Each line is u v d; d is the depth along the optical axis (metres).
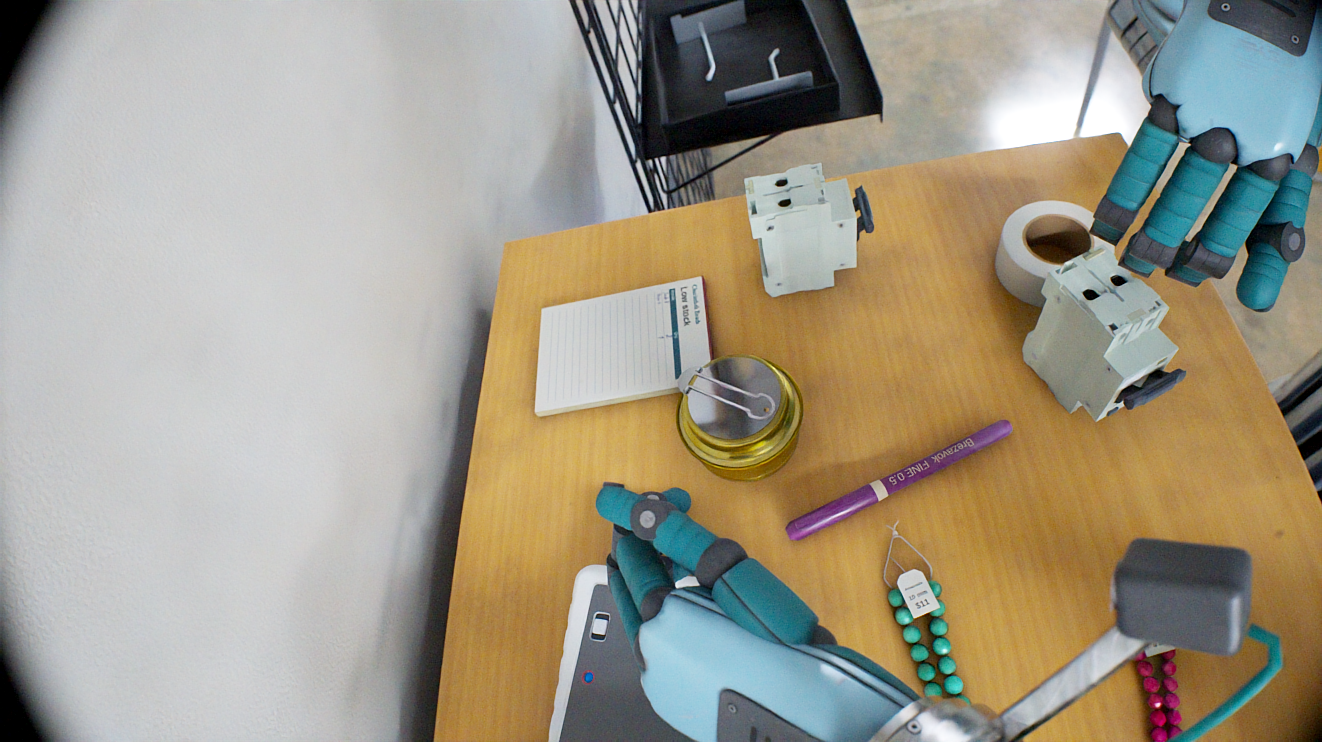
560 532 0.389
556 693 0.310
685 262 0.480
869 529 0.348
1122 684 0.280
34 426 0.189
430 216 0.484
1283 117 0.166
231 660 0.256
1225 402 0.335
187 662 0.235
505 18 0.692
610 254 0.503
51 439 0.196
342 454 0.352
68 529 0.197
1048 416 0.357
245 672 0.262
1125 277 0.304
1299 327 1.177
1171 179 0.198
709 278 0.467
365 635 0.345
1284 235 0.184
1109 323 0.292
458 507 0.464
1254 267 0.191
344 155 0.388
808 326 0.426
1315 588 0.274
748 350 0.427
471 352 0.518
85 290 0.216
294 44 0.349
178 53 0.266
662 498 0.259
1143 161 0.198
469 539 0.401
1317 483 0.448
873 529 0.348
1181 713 0.267
